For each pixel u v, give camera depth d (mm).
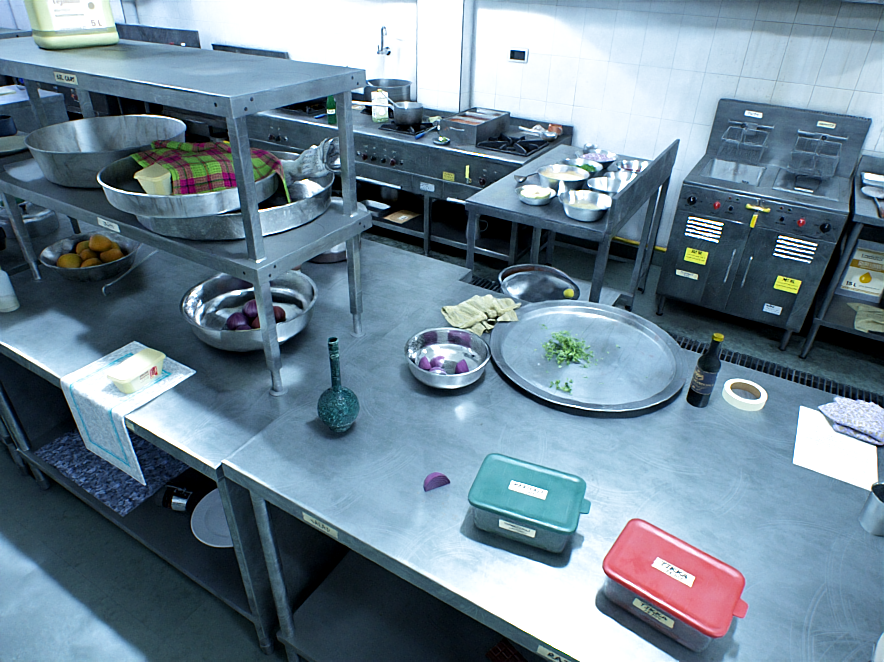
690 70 3551
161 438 1374
